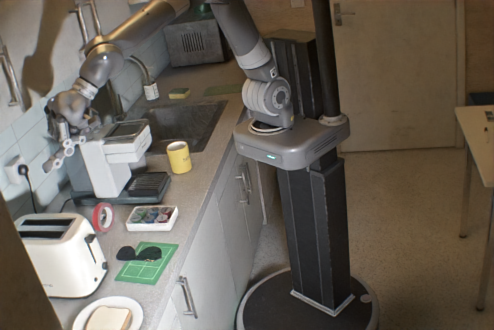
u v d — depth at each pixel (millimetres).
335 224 1879
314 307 2111
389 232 2861
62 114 1147
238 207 2378
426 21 3149
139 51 2790
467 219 2631
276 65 1681
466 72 3250
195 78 2878
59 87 2013
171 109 2559
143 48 2843
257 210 2774
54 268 1347
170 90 2776
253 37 1468
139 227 1644
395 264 2621
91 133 1775
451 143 3524
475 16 3054
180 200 1779
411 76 3353
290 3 3281
